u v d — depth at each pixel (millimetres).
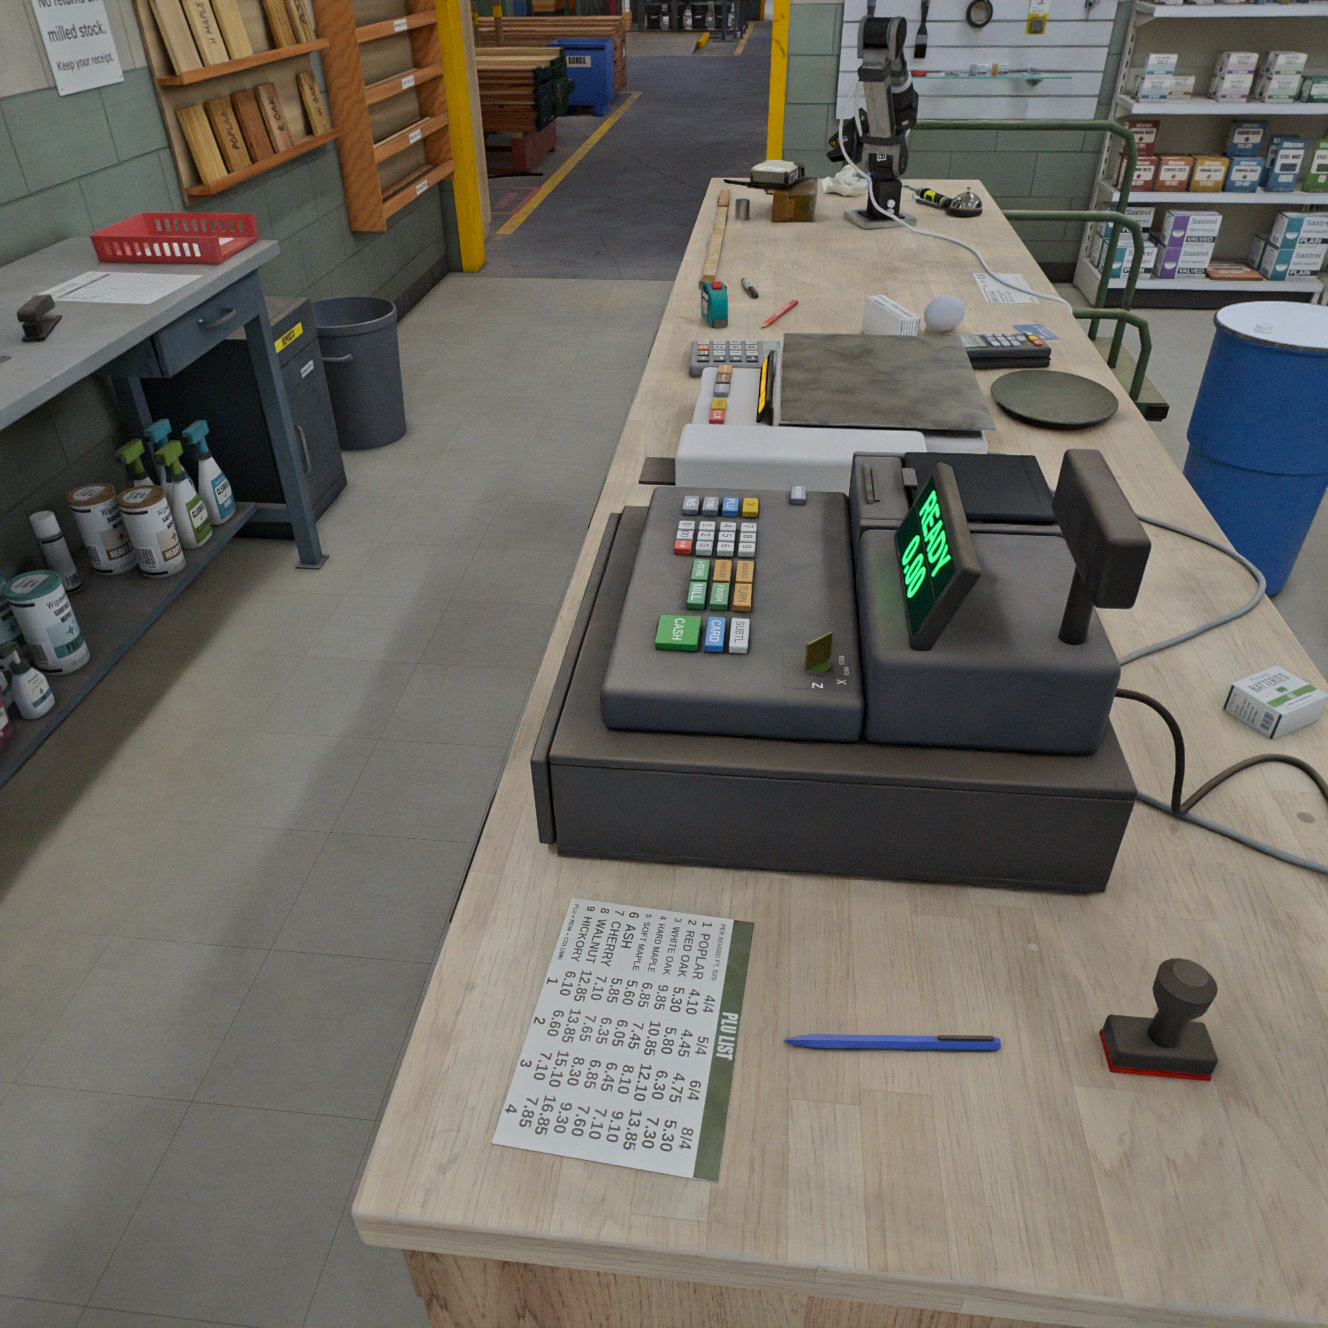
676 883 807
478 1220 599
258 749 2381
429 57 4899
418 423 3936
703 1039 693
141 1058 1731
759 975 736
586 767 772
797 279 2168
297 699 2534
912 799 752
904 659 723
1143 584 1160
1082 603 708
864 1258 579
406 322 4946
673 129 9497
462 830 2159
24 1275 1454
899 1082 666
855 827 774
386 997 1824
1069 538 710
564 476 3541
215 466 2803
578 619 932
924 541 779
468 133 5372
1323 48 4610
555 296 5263
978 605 772
